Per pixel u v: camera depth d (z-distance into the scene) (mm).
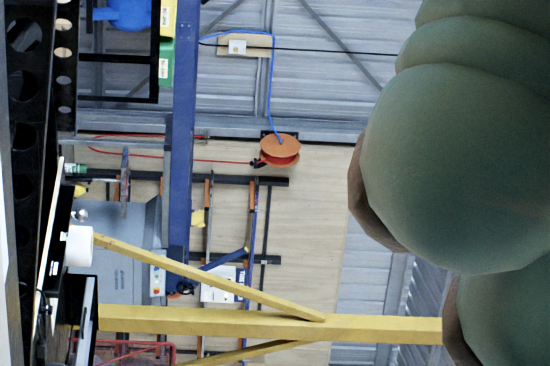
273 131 11685
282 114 11923
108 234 9994
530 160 77
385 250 12934
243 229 12358
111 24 10501
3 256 1104
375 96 11825
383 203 82
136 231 10046
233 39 11342
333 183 12057
